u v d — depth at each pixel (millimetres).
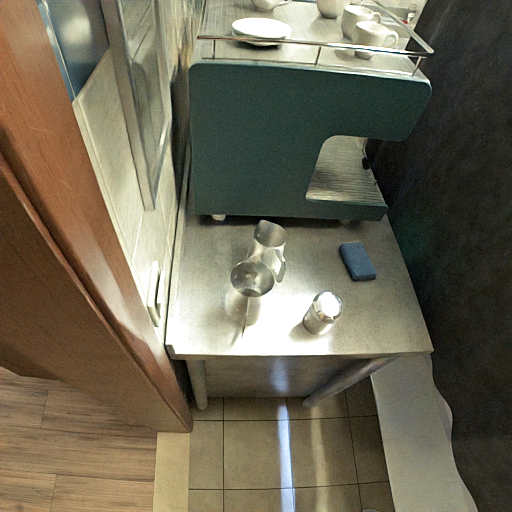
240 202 760
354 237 841
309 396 1348
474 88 637
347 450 1322
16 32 109
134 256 377
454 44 697
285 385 1197
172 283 676
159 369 492
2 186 131
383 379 1271
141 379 446
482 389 634
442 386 745
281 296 736
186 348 662
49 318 261
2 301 234
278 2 640
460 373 683
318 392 1212
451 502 1015
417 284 908
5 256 180
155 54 402
